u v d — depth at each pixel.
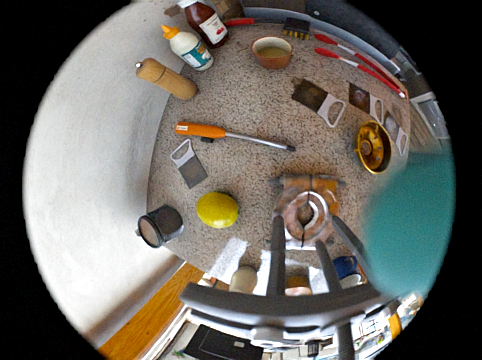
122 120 0.205
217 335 0.543
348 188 0.232
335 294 0.052
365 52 0.110
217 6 0.116
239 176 0.293
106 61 0.071
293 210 0.259
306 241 0.253
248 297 0.069
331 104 0.201
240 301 0.066
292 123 0.240
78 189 0.143
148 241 0.305
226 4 0.121
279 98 0.234
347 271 0.204
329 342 0.815
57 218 0.080
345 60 0.142
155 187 0.371
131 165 0.291
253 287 0.274
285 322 0.051
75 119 0.085
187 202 0.346
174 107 0.299
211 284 1.632
